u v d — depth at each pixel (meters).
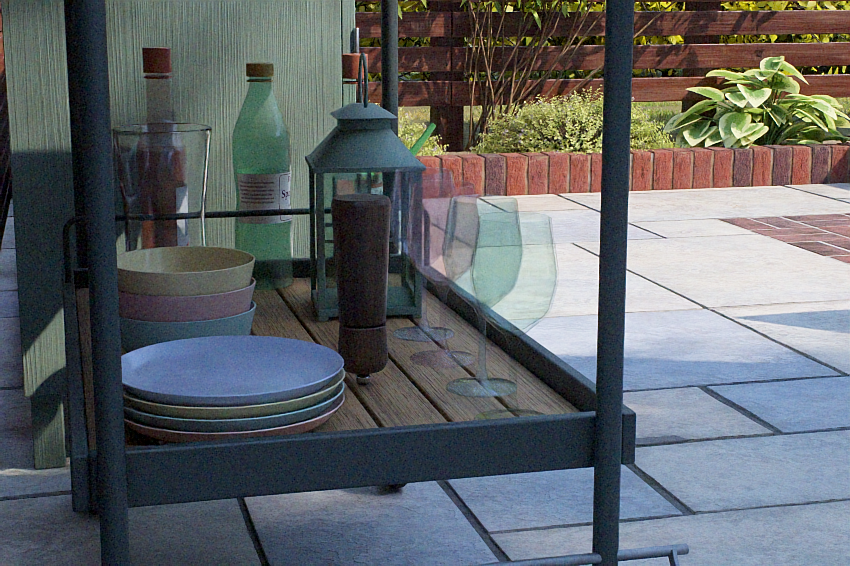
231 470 1.111
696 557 1.721
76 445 1.102
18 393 2.427
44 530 1.808
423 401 1.306
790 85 5.169
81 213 1.802
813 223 4.202
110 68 1.945
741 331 2.867
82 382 1.289
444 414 1.273
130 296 1.357
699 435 2.194
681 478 2.000
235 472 1.112
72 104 1.775
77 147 1.785
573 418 1.177
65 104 1.939
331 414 1.199
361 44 7.669
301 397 1.177
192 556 1.724
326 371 1.248
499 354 1.476
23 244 1.961
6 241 3.901
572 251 3.752
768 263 3.583
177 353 1.297
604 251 1.137
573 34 5.151
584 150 4.905
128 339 1.376
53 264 1.976
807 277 3.405
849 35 9.285
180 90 1.974
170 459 1.097
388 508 1.883
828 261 3.609
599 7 7.341
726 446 2.140
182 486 1.104
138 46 1.948
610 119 1.115
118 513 1.074
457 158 4.717
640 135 5.017
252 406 1.137
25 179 1.945
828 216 4.335
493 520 1.840
